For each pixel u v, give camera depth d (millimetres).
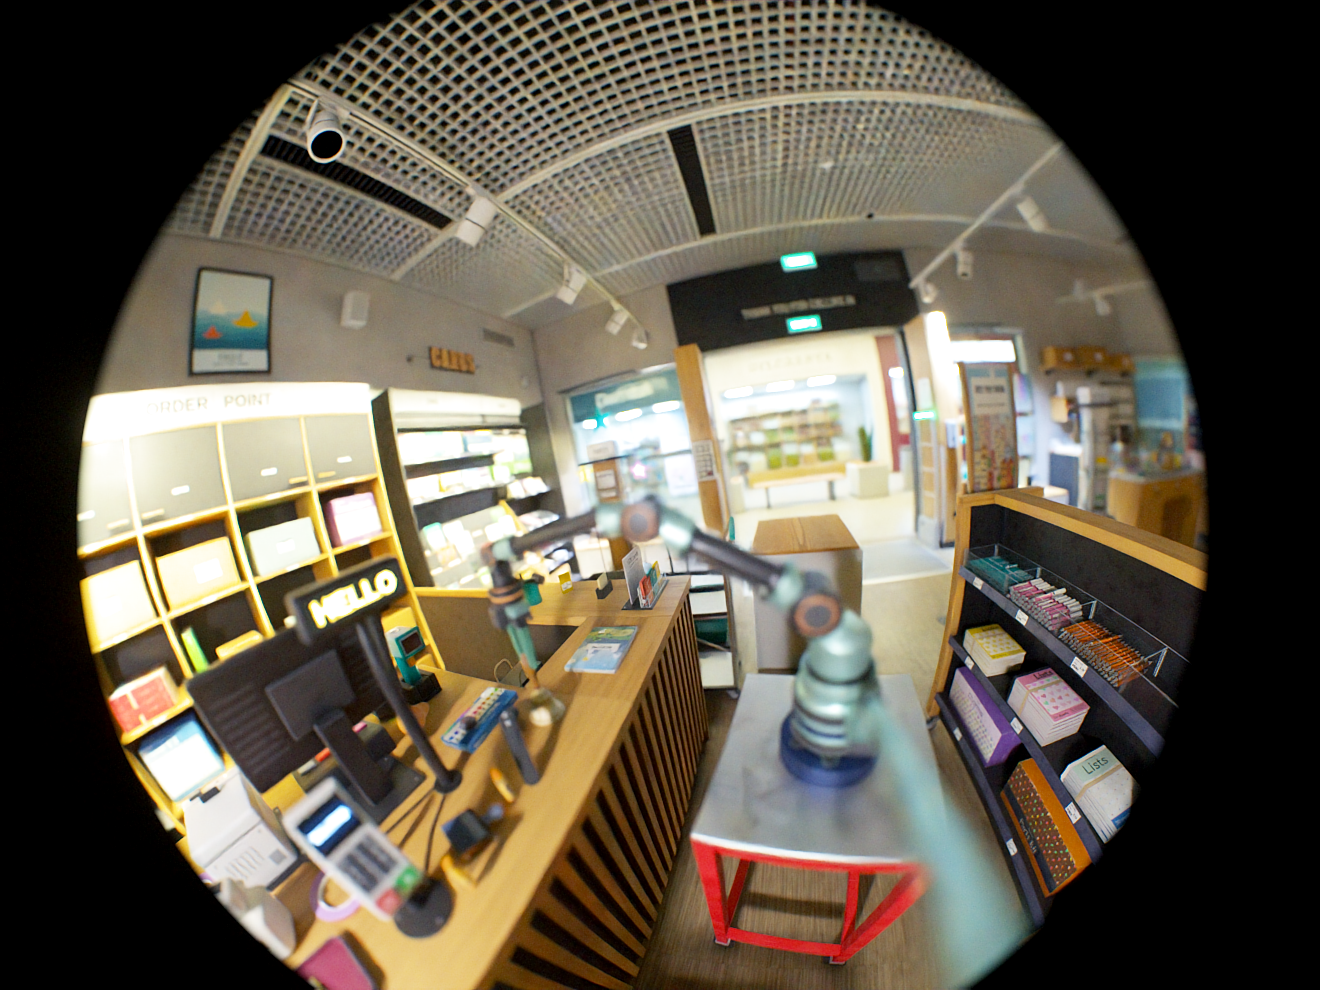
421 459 2204
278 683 295
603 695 688
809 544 1735
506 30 601
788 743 448
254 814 193
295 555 1208
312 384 1276
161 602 510
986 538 857
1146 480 791
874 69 589
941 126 813
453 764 502
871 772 376
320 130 278
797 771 409
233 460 884
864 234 2414
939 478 2703
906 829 91
